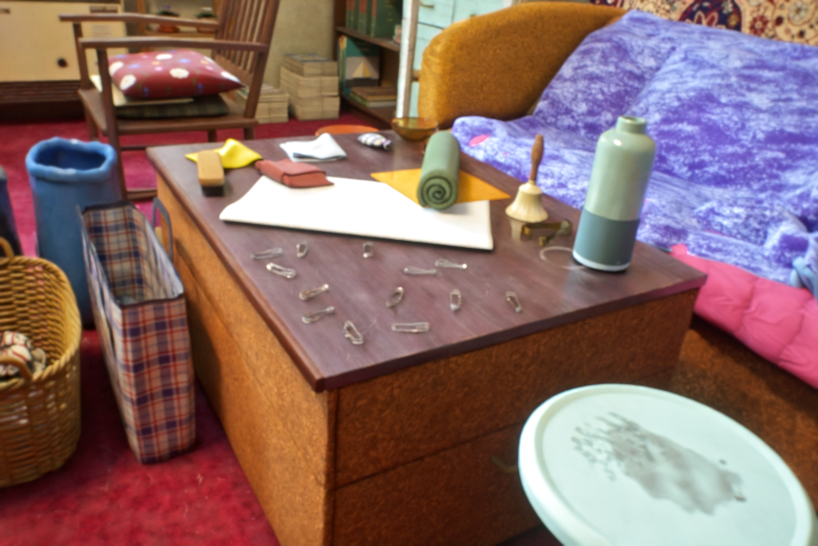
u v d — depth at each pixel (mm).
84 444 1319
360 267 1037
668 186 1619
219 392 1326
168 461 1296
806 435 1232
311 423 863
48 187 1518
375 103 3741
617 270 1103
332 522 904
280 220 1146
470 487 1028
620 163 1009
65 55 3076
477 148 1872
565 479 703
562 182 1618
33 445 1177
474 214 1280
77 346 1188
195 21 2290
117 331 1157
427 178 1241
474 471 1015
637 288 1049
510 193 1409
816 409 1208
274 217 1153
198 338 1420
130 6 3341
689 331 1418
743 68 1711
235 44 1924
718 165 1593
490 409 969
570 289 1027
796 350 1156
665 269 1122
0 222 1497
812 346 1134
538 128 2021
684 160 1666
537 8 2112
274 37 3775
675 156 1686
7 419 1119
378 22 3544
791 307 1167
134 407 1213
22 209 2317
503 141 1852
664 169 1721
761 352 1210
